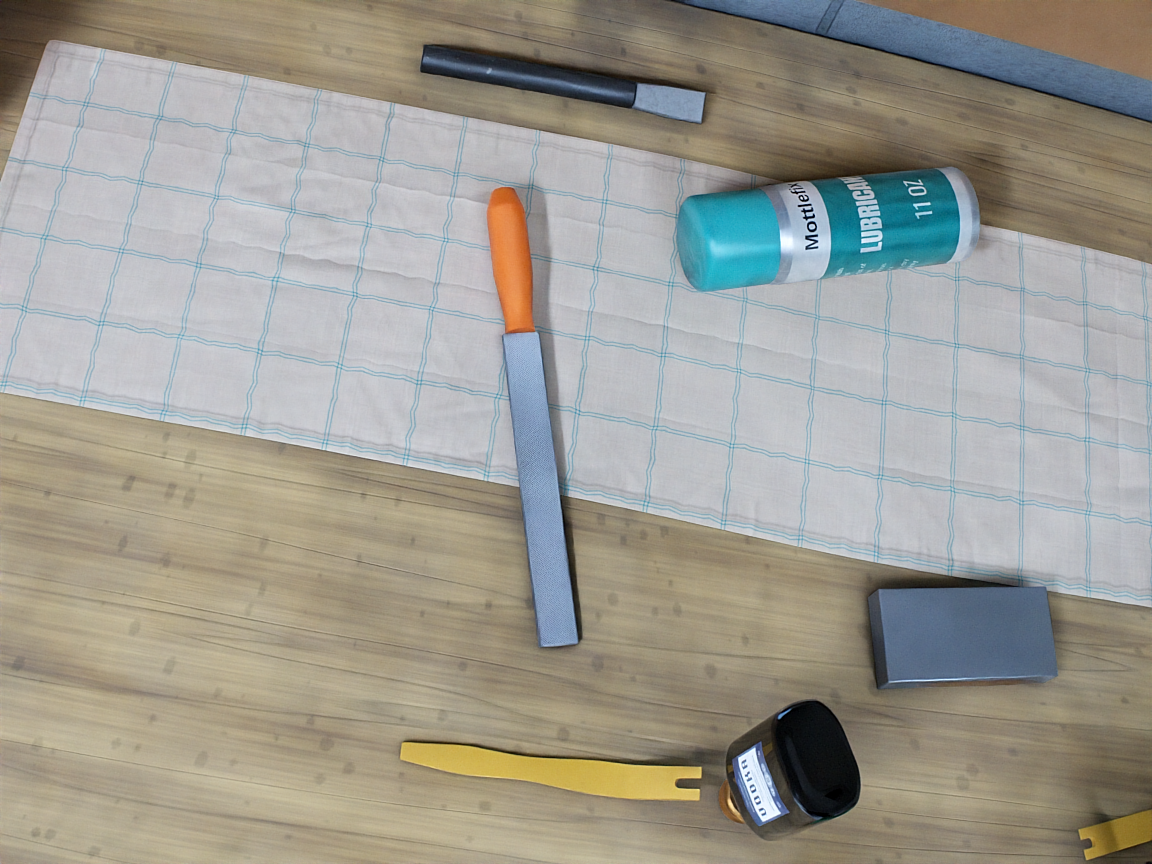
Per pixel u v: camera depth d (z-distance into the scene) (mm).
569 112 1104
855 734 976
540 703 948
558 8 1136
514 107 1098
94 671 904
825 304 1084
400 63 1094
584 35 1131
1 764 874
